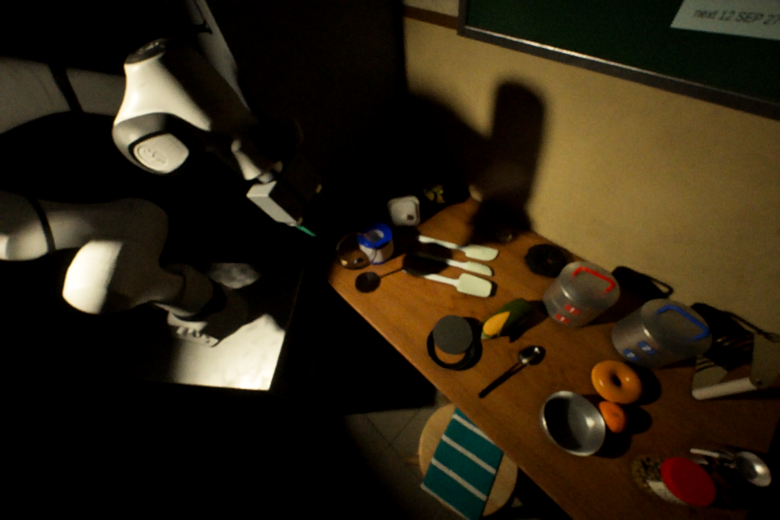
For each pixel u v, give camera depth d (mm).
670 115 496
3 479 1093
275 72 617
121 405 1448
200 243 1664
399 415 1319
